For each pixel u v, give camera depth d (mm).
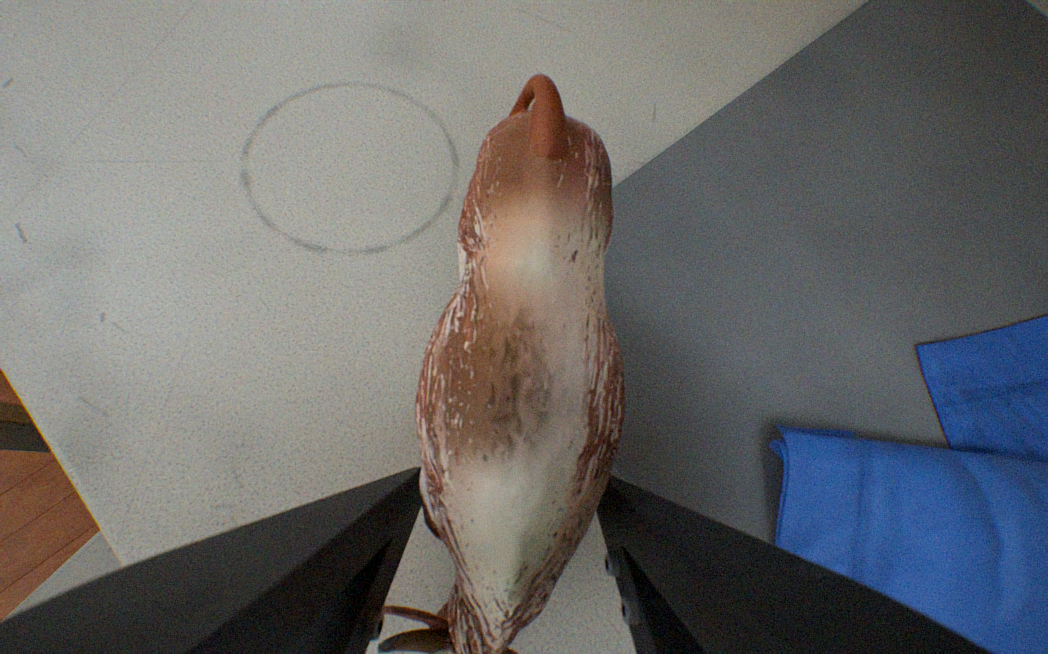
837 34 224
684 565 64
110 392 140
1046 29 244
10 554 828
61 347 143
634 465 149
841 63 218
